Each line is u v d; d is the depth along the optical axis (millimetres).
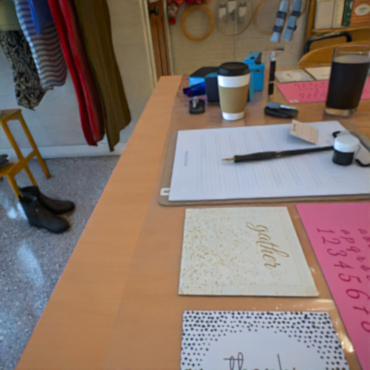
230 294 267
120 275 300
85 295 284
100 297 281
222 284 277
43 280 1262
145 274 298
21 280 1274
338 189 375
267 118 603
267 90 754
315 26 2549
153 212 381
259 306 257
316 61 1013
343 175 400
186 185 416
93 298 280
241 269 290
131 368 225
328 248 302
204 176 431
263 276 280
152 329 249
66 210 1645
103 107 1463
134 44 1747
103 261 319
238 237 326
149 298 274
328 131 514
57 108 2023
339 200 366
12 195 1861
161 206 390
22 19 1246
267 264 292
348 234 315
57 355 238
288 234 323
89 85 1444
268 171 426
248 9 2603
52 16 1254
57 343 247
